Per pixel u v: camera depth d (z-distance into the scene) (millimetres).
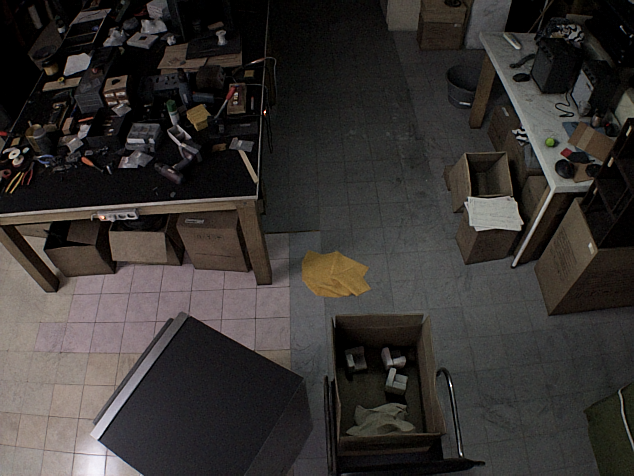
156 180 2238
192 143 2268
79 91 2490
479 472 2187
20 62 2987
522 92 2635
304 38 4415
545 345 2566
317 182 3327
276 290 2843
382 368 2082
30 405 2424
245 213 2296
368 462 1851
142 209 2248
